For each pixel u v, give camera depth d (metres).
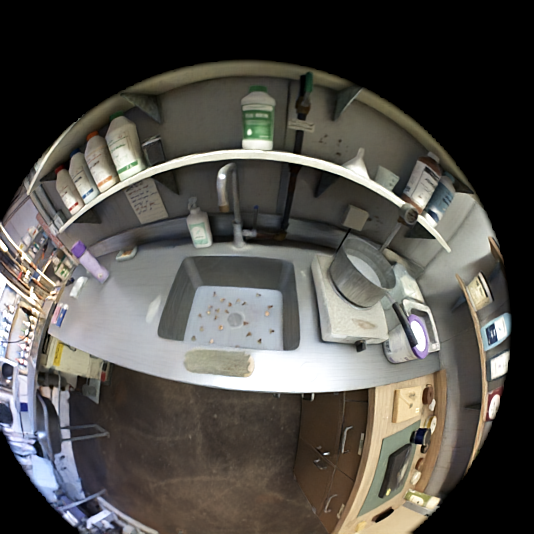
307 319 0.395
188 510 0.621
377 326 0.308
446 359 0.261
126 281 0.466
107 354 0.355
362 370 0.334
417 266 0.410
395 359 0.306
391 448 0.241
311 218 0.435
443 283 0.282
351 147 0.141
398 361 0.301
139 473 0.756
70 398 0.961
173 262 0.487
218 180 0.182
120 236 0.484
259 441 0.979
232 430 1.019
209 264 0.537
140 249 0.541
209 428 1.022
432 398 0.255
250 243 0.515
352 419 0.426
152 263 0.494
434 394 0.281
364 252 0.325
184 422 1.033
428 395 0.266
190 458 0.901
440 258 0.267
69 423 0.802
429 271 0.371
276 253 0.494
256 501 0.716
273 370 0.345
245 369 0.306
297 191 0.348
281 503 0.690
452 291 0.226
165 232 0.511
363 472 0.232
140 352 0.361
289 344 0.479
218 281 0.634
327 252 0.507
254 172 0.305
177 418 1.043
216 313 0.616
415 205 0.144
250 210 0.443
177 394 1.125
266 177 0.318
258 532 0.492
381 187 0.162
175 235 0.531
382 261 0.291
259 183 0.341
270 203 0.408
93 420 0.916
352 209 0.325
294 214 0.435
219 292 0.656
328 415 0.614
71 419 0.836
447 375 0.233
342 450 0.373
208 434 1.001
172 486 0.748
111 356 0.353
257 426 1.031
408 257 0.414
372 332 0.302
